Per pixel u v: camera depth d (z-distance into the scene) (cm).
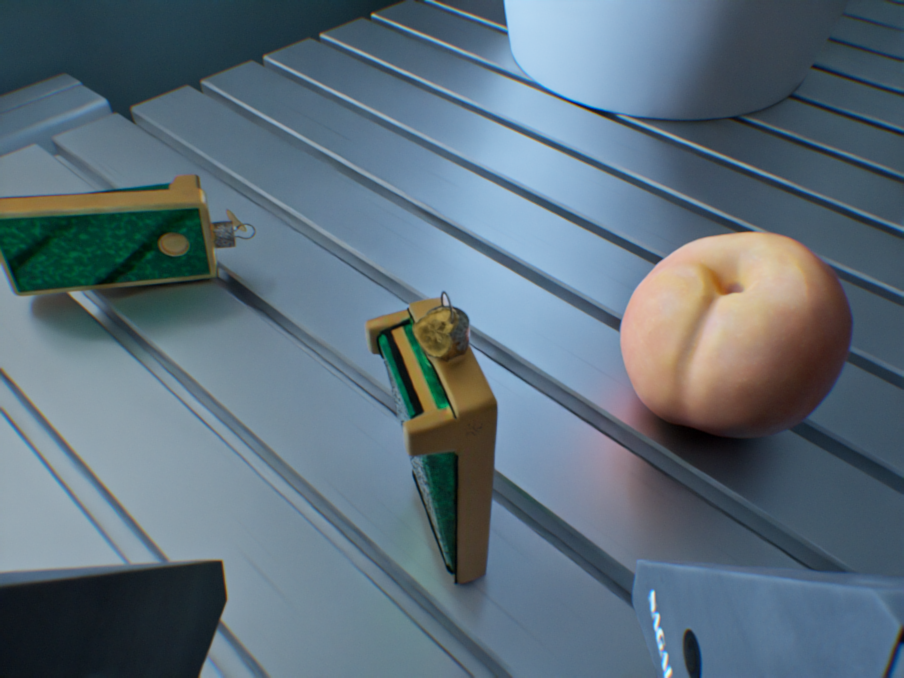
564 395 31.9
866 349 33.3
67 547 26.3
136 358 32.9
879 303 35.5
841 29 57.9
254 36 82.6
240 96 50.0
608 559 26.1
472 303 35.4
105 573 10.2
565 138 46.2
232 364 32.5
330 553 26.1
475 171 44.7
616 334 33.9
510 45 55.8
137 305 35.2
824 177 43.2
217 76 52.0
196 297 35.6
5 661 7.9
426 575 25.5
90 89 71.4
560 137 46.3
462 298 35.6
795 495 27.9
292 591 25.1
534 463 28.8
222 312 34.9
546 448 29.4
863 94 50.3
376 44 55.8
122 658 10.8
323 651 23.7
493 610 24.7
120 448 29.3
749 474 28.5
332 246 39.4
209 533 26.7
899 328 34.3
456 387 19.5
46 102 63.6
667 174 43.4
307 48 55.3
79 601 9.5
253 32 82.2
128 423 30.2
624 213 40.6
